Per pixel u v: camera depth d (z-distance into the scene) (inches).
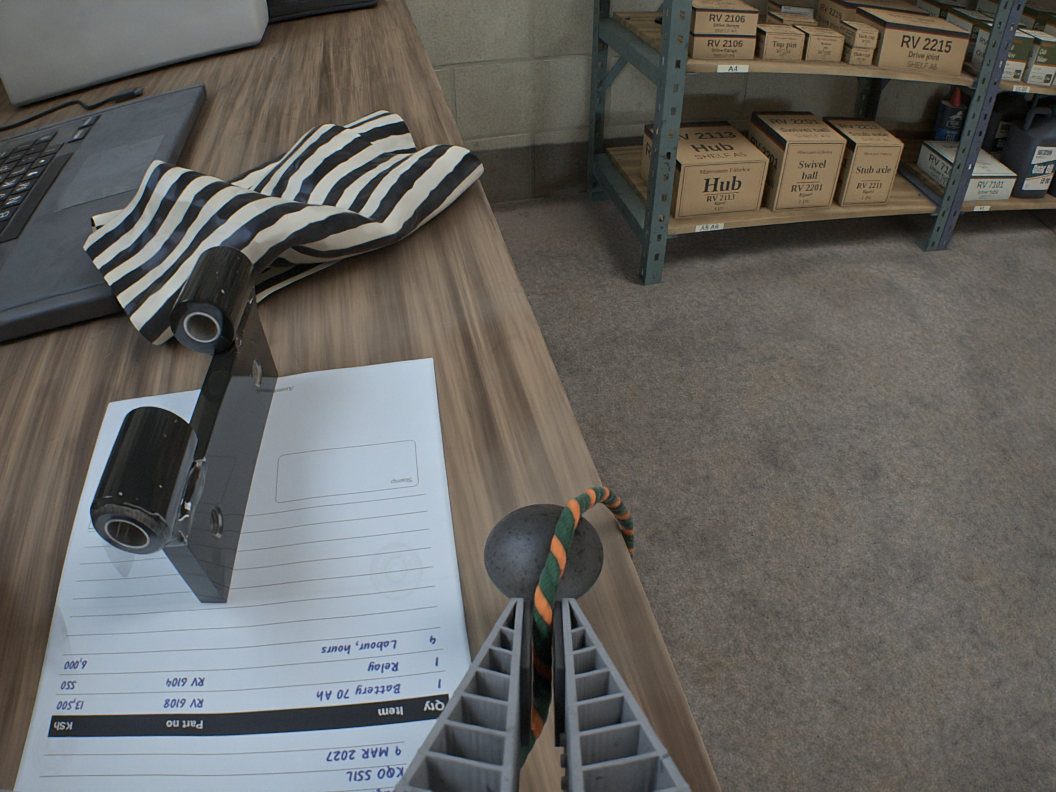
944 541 43.01
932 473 47.31
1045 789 30.25
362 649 7.93
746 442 49.65
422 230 14.45
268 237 11.64
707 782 6.80
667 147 53.52
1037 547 42.09
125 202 14.78
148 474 6.71
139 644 7.73
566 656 5.42
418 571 8.73
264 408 10.45
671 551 43.21
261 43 26.02
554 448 10.23
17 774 6.34
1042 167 66.38
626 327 58.69
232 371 9.18
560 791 6.77
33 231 14.16
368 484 9.68
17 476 9.59
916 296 63.01
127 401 10.83
